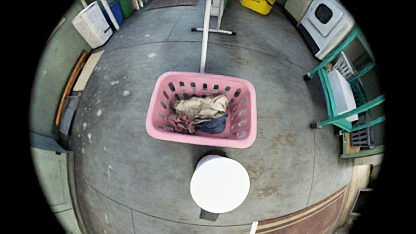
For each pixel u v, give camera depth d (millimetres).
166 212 483
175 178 537
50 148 239
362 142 330
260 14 1001
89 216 373
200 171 296
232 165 302
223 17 894
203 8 949
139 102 627
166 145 576
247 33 831
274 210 496
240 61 728
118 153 546
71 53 481
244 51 759
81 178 462
